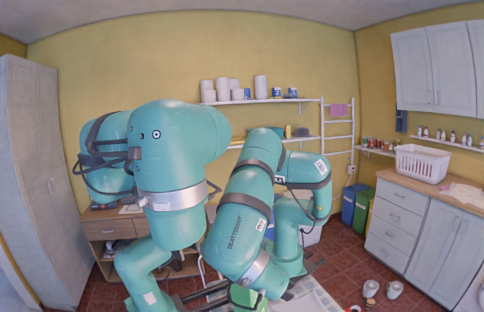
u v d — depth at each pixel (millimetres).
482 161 929
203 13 1667
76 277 1235
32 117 1017
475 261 623
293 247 635
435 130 1409
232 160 2029
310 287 602
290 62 2003
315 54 2065
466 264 689
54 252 1052
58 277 983
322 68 2120
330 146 2335
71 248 1323
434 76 1104
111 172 342
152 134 174
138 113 182
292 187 473
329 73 2157
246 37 1830
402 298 1091
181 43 1679
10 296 818
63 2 865
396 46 1384
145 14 1515
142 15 1509
